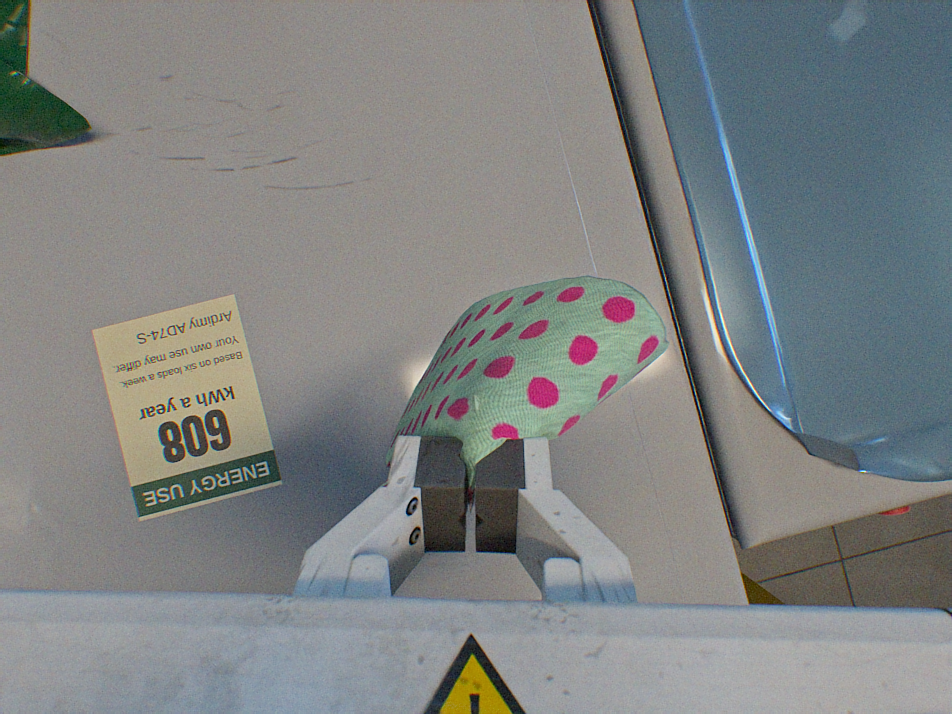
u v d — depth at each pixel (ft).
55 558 1.484
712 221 1.514
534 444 0.437
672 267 1.560
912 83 1.553
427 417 0.539
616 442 1.512
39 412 1.490
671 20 1.522
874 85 1.552
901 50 1.555
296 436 1.499
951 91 1.555
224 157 1.509
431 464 0.422
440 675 0.270
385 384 1.505
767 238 1.537
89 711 0.259
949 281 1.545
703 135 1.518
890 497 1.522
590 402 0.482
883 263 1.543
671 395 1.523
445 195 1.516
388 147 1.516
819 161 1.545
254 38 1.516
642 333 0.494
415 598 0.307
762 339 1.510
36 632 0.288
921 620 0.291
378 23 1.522
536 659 0.275
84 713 0.259
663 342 0.520
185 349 1.498
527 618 0.293
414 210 1.514
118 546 1.487
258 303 1.504
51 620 0.293
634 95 1.549
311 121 1.515
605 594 0.332
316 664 0.274
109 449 1.491
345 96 1.517
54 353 1.494
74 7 1.511
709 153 1.517
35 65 1.506
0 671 0.273
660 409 1.521
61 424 1.491
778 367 1.512
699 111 1.519
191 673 0.272
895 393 1.537
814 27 1.552
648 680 0.267
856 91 1.550
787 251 1.539
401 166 1.516
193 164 1.508
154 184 1.505
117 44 1.510
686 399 1.523
